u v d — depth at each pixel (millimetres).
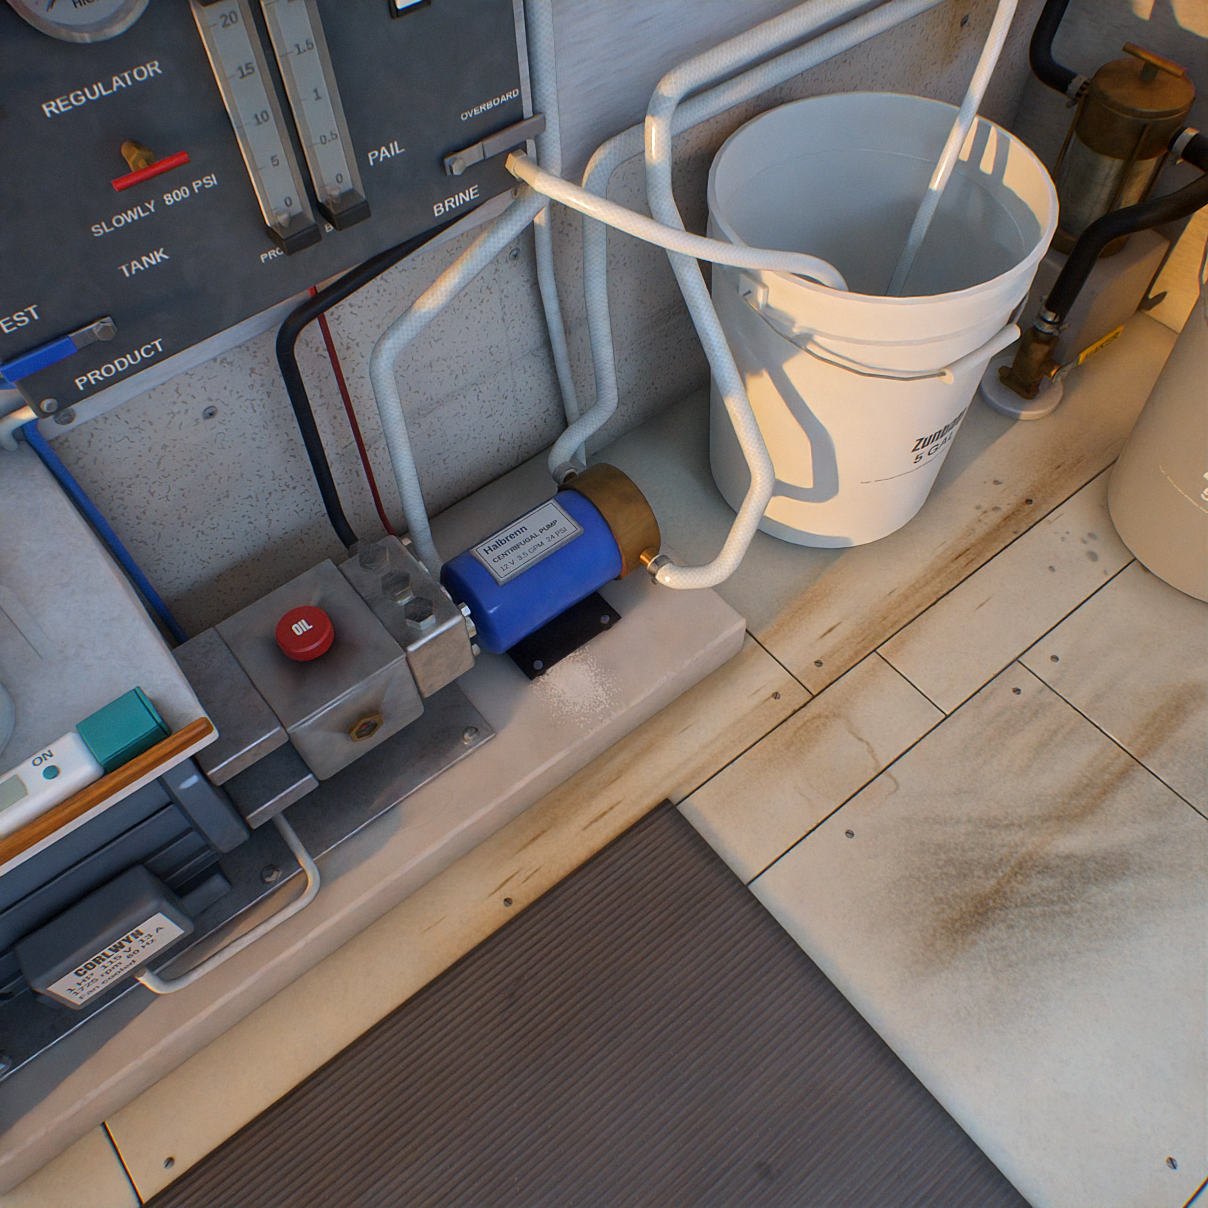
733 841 966
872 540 1146
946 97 1212
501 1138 833
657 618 1034
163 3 531
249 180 625
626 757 1017
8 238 559
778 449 1033
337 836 910
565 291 1013
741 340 962
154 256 618
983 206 1009
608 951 911
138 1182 824
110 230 591
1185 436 996
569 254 982
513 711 980
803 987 891
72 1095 805
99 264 600
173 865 794
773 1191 808
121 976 774
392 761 948
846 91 1086
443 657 884
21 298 584
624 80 861
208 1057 874
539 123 727
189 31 548
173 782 766
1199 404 965
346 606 861
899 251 1113
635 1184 813
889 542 1152
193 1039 851
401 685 862
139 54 540
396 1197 812
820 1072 854
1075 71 1244
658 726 1034
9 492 698
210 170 605
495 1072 860
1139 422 1099
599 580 979
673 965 904
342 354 886
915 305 833
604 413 1049
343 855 907
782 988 891
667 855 958
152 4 528
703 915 927
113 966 757
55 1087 809
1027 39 1240
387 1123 840
